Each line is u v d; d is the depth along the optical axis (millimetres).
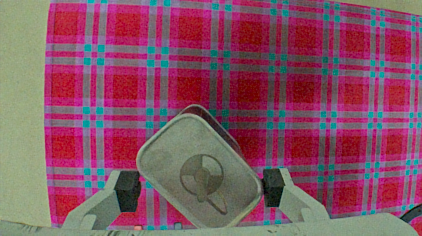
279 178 146
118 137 234
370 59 282
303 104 268
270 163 263
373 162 287
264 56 259
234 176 151
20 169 219
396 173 295
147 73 237
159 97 240
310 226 107
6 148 216
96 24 227
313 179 273
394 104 291
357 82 280
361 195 286
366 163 286
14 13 213
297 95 267
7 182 216
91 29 226
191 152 145
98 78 229
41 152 223
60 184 224
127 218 237
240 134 256
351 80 279
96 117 230
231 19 251
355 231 106
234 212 151
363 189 286
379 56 285
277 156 265
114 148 233
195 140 146
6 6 211
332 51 273
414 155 299
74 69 224
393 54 288
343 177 280
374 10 282
